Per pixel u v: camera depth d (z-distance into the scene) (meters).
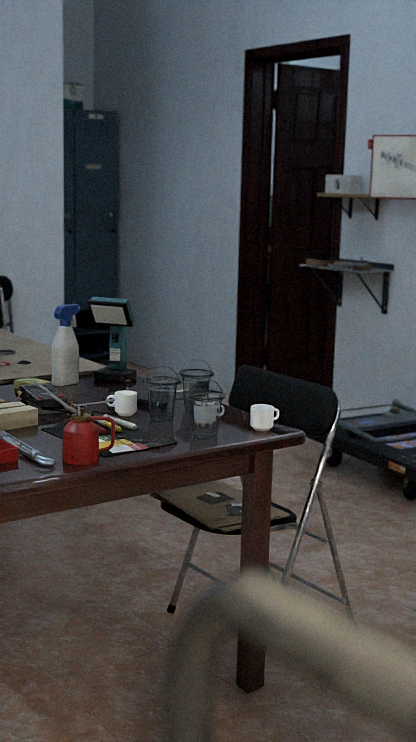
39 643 2.885
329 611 0.405
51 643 2.887
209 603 0.457
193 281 6.554
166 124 6.643
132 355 7.298
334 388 5.510
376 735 2.449
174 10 6.442
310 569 3.493
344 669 0.379
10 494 2.007
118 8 7.007
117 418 2.499
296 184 6.137
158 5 6.589
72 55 7.257
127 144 7.079
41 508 2.159
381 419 4.707
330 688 0.388
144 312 7.102
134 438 2.372
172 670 0.489
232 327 6.244
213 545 3.699
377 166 4.790
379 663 0.370
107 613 3.096
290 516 2.816
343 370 5.436
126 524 3.899
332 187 5.195
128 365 7.235
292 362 6.387
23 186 5.369
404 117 4.900
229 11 5.969
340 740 2.422
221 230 6.244
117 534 3.787
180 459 2.258
